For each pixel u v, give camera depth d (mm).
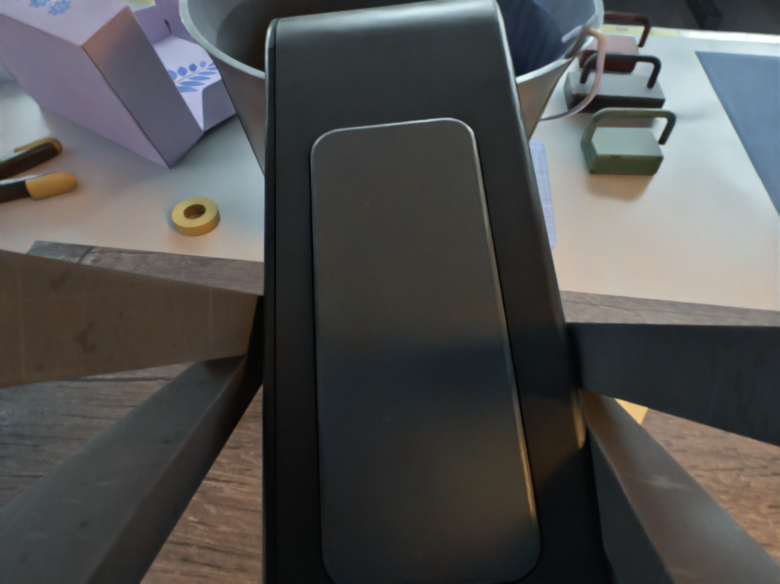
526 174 87
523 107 374
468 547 67
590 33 353
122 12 509
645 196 624
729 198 624
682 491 65
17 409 441
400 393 74
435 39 99
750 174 653
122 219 589
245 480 406
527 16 496
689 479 66
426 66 97
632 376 63
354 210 85
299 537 70
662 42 865
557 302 80
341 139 90
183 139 640
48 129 693
